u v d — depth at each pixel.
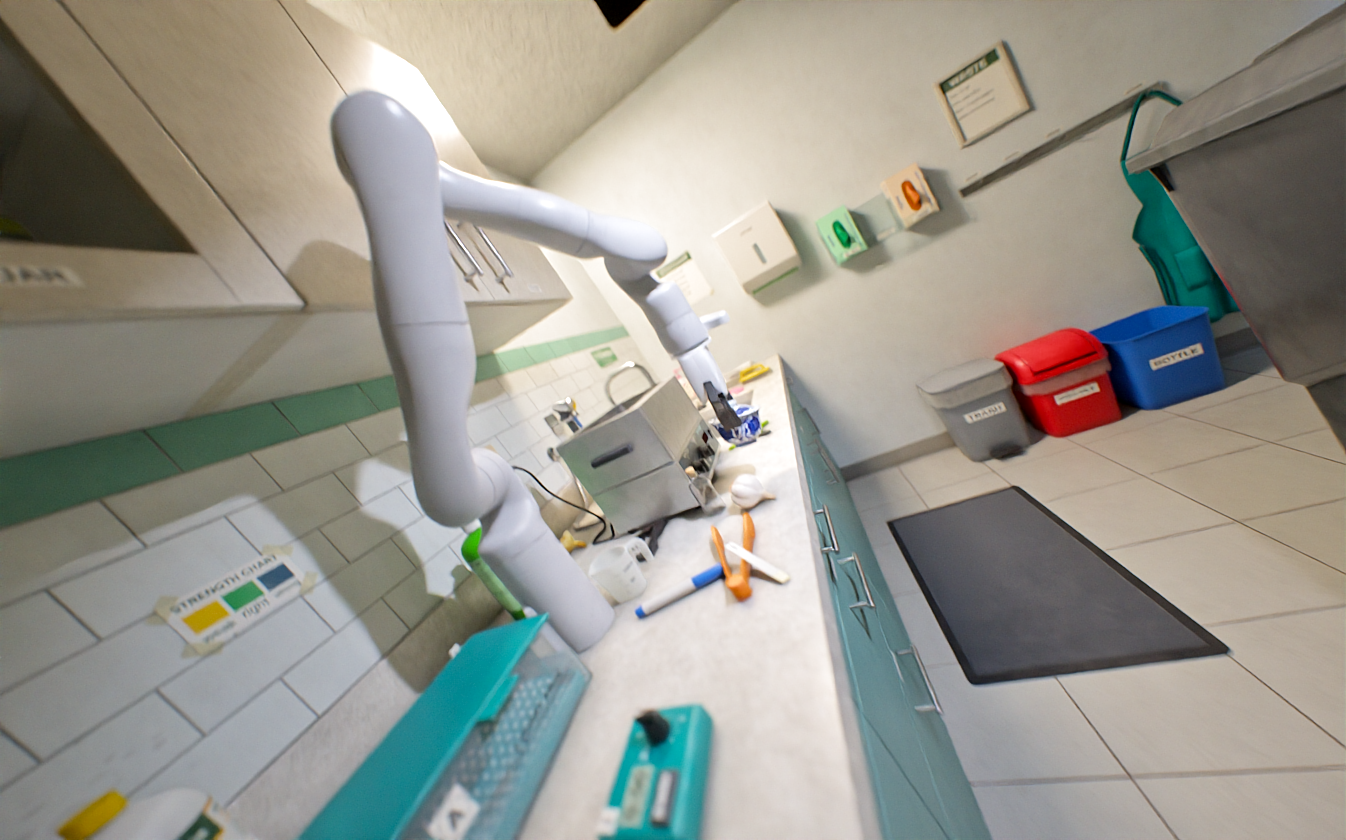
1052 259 1.742
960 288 1.859
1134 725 0.848
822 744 0.292
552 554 0.546
